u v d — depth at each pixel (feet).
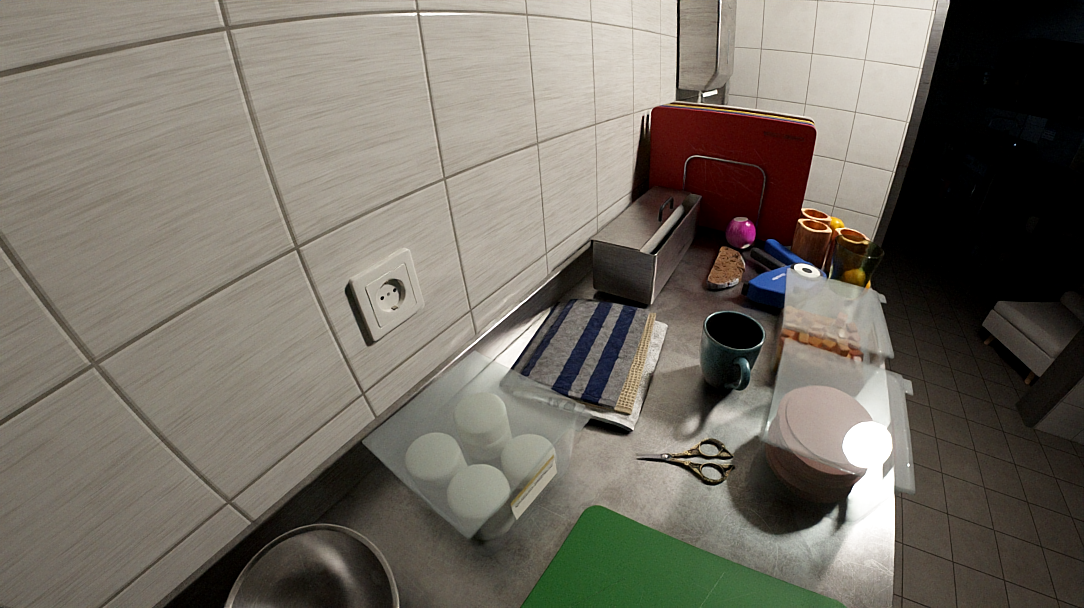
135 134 0.609
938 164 10.181
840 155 4.054
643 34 2.557
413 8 1.098
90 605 0.635
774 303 2.161
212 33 0.667
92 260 0.599
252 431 1.056
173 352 0.807
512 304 2.108
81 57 0.470
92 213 0.577
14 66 0.383
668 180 3.112
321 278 1.165
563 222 2.349
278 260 1.022
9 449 0.488
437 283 1.626
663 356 1.951
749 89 4.348
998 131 8.893
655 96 3.048
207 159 0.768
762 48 3.962
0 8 0.335
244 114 0.809
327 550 1.059
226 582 0.969
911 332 5.772
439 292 1.651
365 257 1.290
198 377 0.879
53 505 0.568
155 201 0.690
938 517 3.093
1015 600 2.150
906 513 3.254
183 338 0.825
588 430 1.615
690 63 3.220
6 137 0.407
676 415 1.629
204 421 0.911
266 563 0.945
